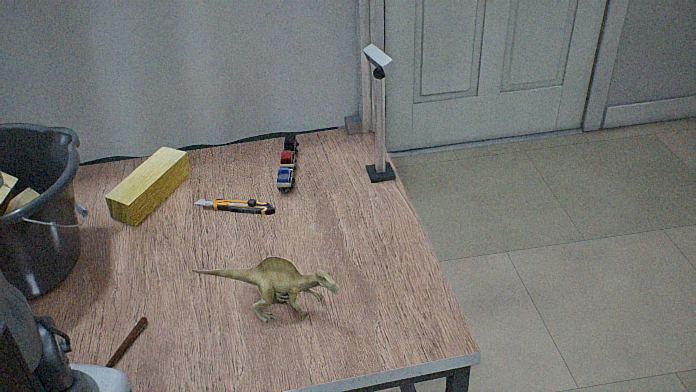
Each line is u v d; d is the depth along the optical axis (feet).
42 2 4.730
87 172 5.434
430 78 9.144
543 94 9.607
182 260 4.579
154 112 5.380
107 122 5.411
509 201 8.831
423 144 9.779
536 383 6.606
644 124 10.154
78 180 5.352
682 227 8.317
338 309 4.178
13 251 3.961
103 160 7.362
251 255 4.593
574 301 7.425
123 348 3.945
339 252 4.585
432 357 3.865
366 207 4.957
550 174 9.261
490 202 8.829
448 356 3.867
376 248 4.604
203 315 4.181
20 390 2.283
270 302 4.041
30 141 4.534
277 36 5.260
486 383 6.624
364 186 5.158
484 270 7.848
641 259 7.904
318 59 5.424
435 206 8.804
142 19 4.925
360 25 5.146
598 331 7.087
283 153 5.266
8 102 5.106
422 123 9.555
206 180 5.292
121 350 3.933
